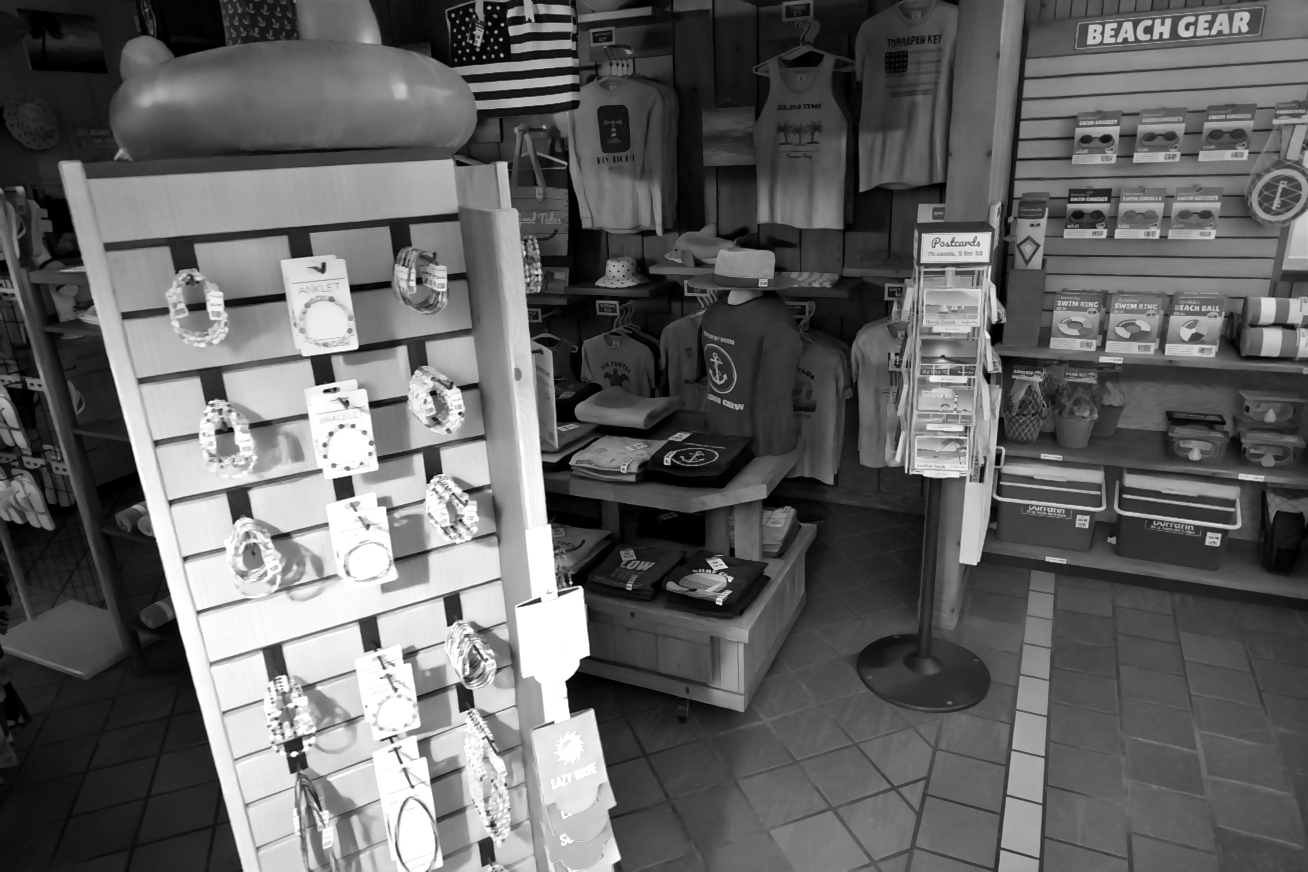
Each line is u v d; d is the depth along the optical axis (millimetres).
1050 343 3287
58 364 2736
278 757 1184
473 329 1161
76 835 2396
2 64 4442
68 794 2553
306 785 1149
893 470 4117
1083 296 3183
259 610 1117
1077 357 3195
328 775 1240
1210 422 3319
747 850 2240
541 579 1140
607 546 2946
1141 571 3353
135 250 944
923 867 2164
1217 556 3286
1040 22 3261
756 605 2595
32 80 4577
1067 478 3427
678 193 4139
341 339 983
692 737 2670
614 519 2994
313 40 946
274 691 1102
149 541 2810
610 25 3884
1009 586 3450
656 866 2206
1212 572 3306
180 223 958
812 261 3961
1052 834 2245
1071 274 3509
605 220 4082
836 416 3917
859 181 3759
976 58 2549
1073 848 2199
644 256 4317
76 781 2605
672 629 2614
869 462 3904
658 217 3959
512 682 1346
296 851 1236
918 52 3294
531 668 1144
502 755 1377
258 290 1016
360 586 1084
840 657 3042
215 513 1058
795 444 2759
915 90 3349
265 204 995
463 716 1317
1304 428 3332
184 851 2323
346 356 1087
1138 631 3109
